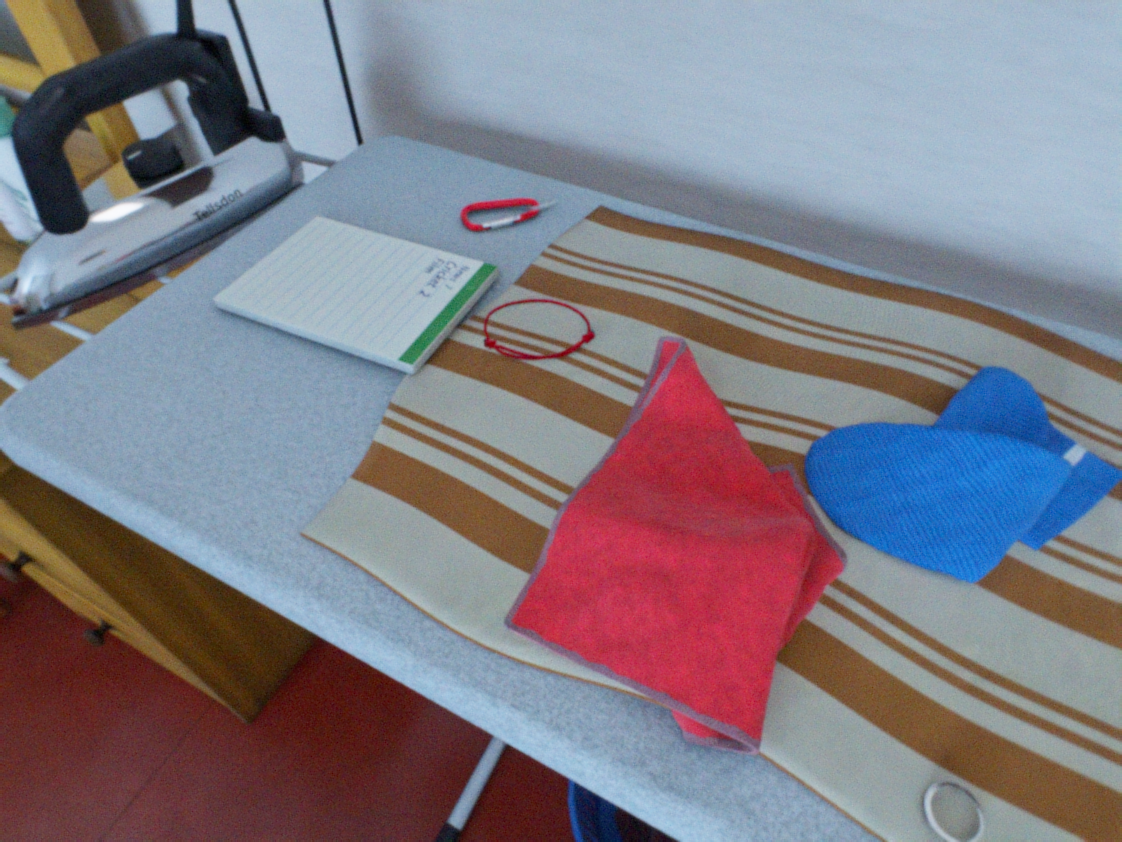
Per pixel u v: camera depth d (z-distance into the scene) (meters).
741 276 0.461
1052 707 0.281
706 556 0.294
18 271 0.438
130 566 0.769
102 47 0.826
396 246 0.469
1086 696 0.283
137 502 0.345
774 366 0.407
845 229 0.550
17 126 0.409
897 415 0.382
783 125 0.517
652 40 0.519
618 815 0.973
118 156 0.793
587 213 0.510
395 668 0.298
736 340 0.421
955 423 0.360
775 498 0.330
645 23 0.513
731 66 0.505
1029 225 0.485
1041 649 0.296
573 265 0.468
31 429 0.374
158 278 0.492
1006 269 0.513
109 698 1.136
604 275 0.461
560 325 0.429
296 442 0.369
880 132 0.489
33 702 1.131
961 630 0.302
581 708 0.280
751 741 0.255
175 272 0.717
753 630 0.276
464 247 0.483
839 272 0.464
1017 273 0.511
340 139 0.745
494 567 0.320
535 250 0.481
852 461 0.357
